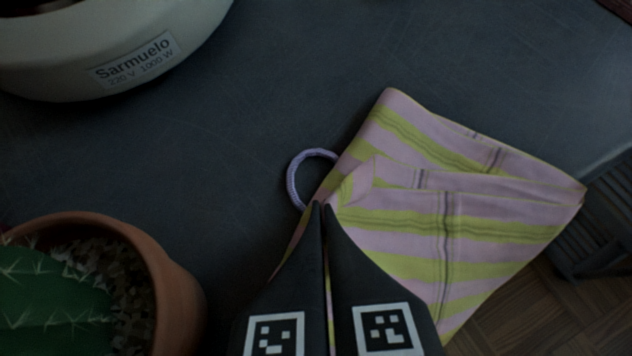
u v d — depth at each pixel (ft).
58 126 0.773
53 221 0.425
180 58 0.717
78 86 0.664
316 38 0.804
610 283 3.229
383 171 0.638
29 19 0.594
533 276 3.302
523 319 3.180
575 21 0.764
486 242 0.610
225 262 0.637
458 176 0.641
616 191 2.443
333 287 0.397
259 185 0.685
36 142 0.762
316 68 0.774
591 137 0.667
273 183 0.684
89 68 0.630
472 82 0.730
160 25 0.634
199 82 0.785
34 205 0.708
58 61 0.602
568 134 0.673
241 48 0.811
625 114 0.678
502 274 0.660
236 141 0.724
